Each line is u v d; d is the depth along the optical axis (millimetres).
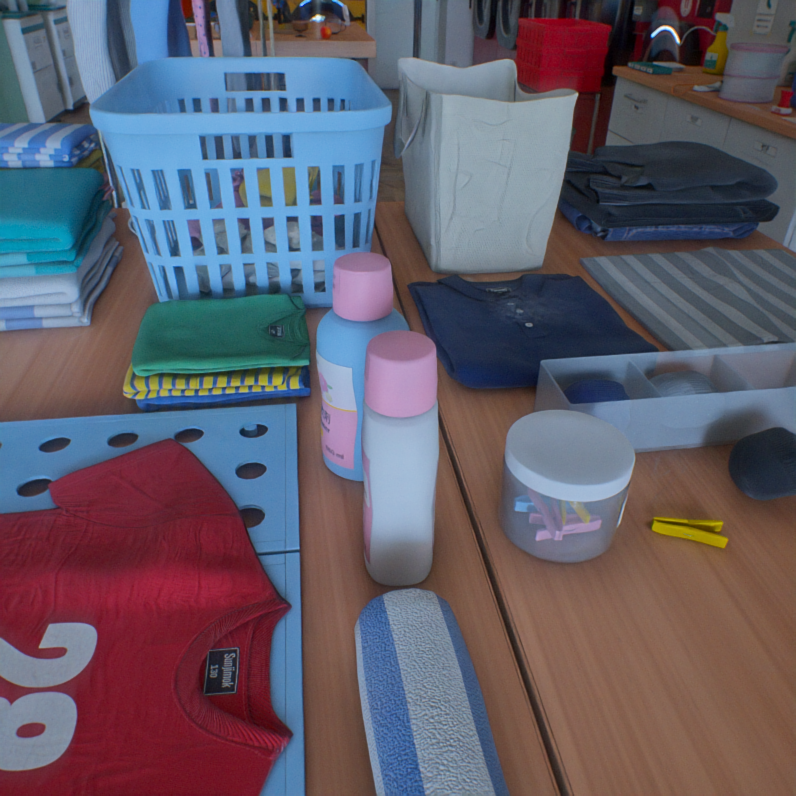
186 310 854
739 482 639
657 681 484
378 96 931
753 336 912
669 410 712
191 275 916
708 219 1234
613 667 493
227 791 399
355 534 602
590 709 465
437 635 429
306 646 504
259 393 763
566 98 964
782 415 774
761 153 1994
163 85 1196
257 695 454
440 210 1041
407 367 458
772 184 1206
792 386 828
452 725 376
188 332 810
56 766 409
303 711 450
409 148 1224
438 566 572
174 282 919
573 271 1125
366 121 823
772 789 422
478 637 513
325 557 579
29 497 617
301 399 785
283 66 1236
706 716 462
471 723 382
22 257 870
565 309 962
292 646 488
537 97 1099
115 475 637
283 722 440
